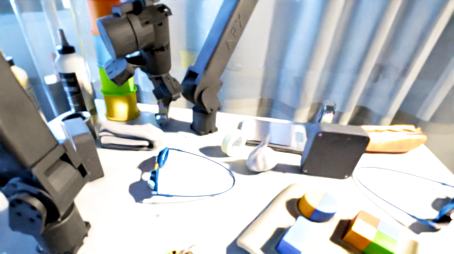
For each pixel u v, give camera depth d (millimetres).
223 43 445
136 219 344
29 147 203
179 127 588
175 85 454
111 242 311
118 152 494
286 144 487
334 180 415
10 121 188
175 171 439
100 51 522
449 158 742
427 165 451
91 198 380
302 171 424
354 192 389
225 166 452
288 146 484
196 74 502
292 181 414
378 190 393
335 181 413
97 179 420
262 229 303
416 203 367
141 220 342
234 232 324
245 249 286
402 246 292
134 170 442
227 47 454
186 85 488
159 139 498
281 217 321
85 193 390
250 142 503
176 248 304
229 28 434
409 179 416
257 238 291
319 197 321
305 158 410
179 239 315
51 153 221
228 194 387
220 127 587
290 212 329
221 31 437
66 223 270
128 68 410
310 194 325
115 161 467
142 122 612
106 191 394
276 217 320
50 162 219
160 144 520
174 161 466
